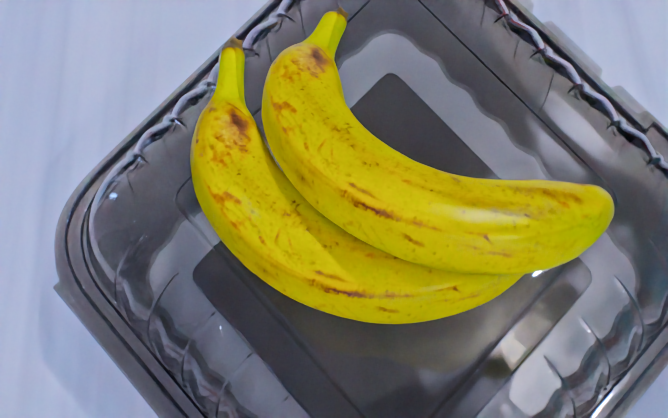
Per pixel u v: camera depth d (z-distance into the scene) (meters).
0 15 0.671
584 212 0.499
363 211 0.497
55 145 0.643
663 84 0.652
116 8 0.672
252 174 0.529
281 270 0.517
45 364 0.602
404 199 0.494
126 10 0.671
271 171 0.533
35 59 0.661
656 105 0.648
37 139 0.645
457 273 0.515
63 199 0.633
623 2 0.670
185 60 0.660
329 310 0.519
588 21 0.666
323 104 0.523
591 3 0.670
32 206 0.631
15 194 0.634
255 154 0.536
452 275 0.514
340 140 0.510
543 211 0.493
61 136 0.645
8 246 0.624
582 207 0.499
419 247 0.493
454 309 0.520
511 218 0.490
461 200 0.493
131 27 0.667
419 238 0.492
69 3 0.673
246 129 0.544
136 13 0.670
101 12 0.671
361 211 0.497
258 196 0.524
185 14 0.670
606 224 0.507
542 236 0.491
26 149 0.643
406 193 0.495
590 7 0.669
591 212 0.500
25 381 0.599
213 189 0.530
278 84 0.535
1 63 0.661
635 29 0.664
